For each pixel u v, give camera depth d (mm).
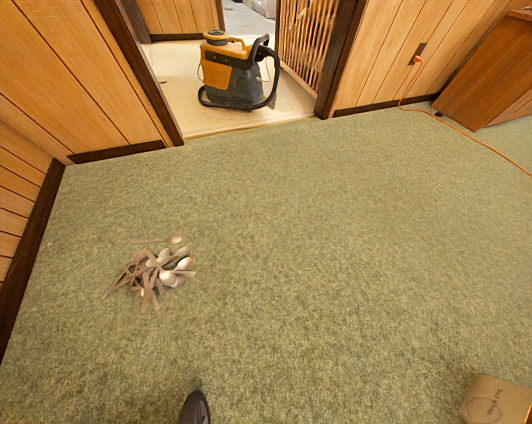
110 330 536
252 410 462
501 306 642
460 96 1308
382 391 497
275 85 1015
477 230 821
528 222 866
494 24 1164
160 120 870
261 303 600
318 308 602
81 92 691
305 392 487
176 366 500
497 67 1113
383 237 770
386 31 939
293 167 981
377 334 571
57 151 823
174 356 512
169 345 524
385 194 911
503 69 1094
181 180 880
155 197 814
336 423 458
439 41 1112
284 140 1112
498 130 1343
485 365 544
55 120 730
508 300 655
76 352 503
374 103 1343
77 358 497
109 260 648
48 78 630
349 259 706
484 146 1211
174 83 1447
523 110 1257
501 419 416
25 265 599
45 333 522
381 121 1312
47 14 527
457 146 1191
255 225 765
